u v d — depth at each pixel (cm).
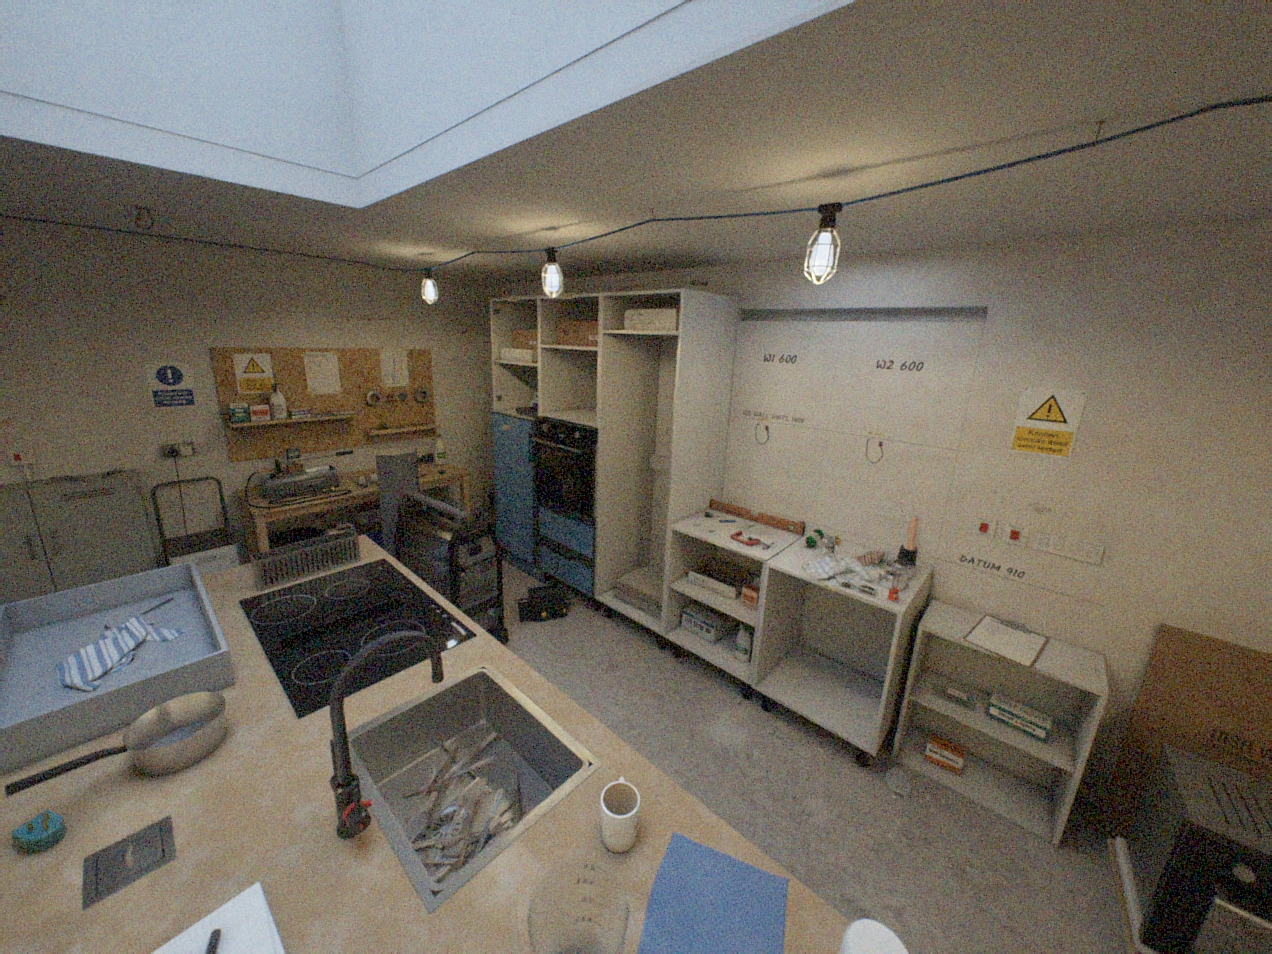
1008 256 196.1
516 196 158.6
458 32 122.7
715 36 77.1
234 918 81.9
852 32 69.8
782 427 274.4
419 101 140.6
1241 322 158.7
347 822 92.5
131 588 170.7
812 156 116.0
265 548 294.6
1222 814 137.8
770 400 276.9
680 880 90.9
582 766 116.2
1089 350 184.2
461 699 142.3
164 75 139.1
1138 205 144.2
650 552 362.0
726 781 210.8
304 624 164.2
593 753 118.0
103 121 132.6
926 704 212.5
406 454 299.3
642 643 304.5
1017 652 190.9
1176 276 166.7
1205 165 112.8
